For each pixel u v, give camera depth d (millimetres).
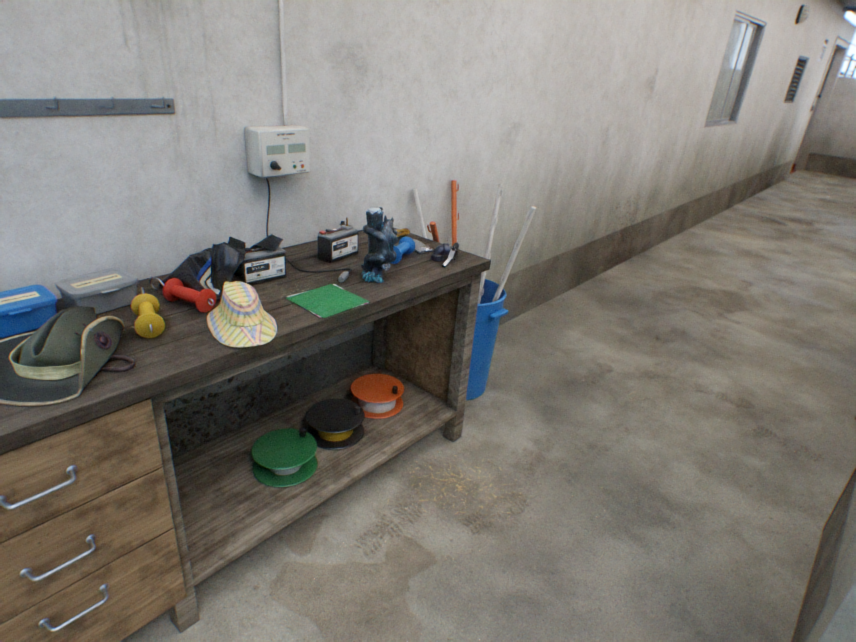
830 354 3576
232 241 1718
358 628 1646
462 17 2366
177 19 1531
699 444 2596
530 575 1862
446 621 1688
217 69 1660
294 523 1987
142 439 1254
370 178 2284
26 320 1350
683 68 4456
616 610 1766
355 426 2110
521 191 3221
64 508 1170
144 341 1367
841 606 1260
